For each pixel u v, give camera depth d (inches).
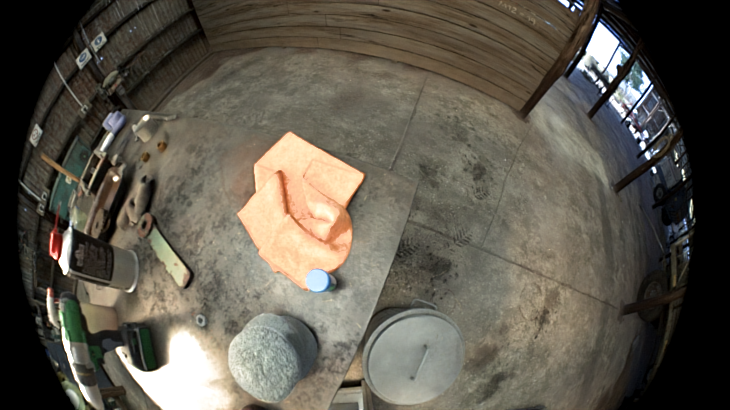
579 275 41.55
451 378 20.44
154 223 12.36
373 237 12.60
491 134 59.48
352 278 11.74
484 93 68.45
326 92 64.68
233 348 7.38
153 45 47.18
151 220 12.05
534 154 57.67
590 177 56.34
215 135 15.80
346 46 71.41
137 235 12.31
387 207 13.28
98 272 6.64
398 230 12.75
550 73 40.20
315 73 69.57
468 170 53.73
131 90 48.63
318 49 78.08
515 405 29.38
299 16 60.47
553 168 56.02
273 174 12.89
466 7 37.86
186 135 16.11
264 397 6.66
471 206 49.82
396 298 42.25
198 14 55.85
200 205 13.32
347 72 69.52
